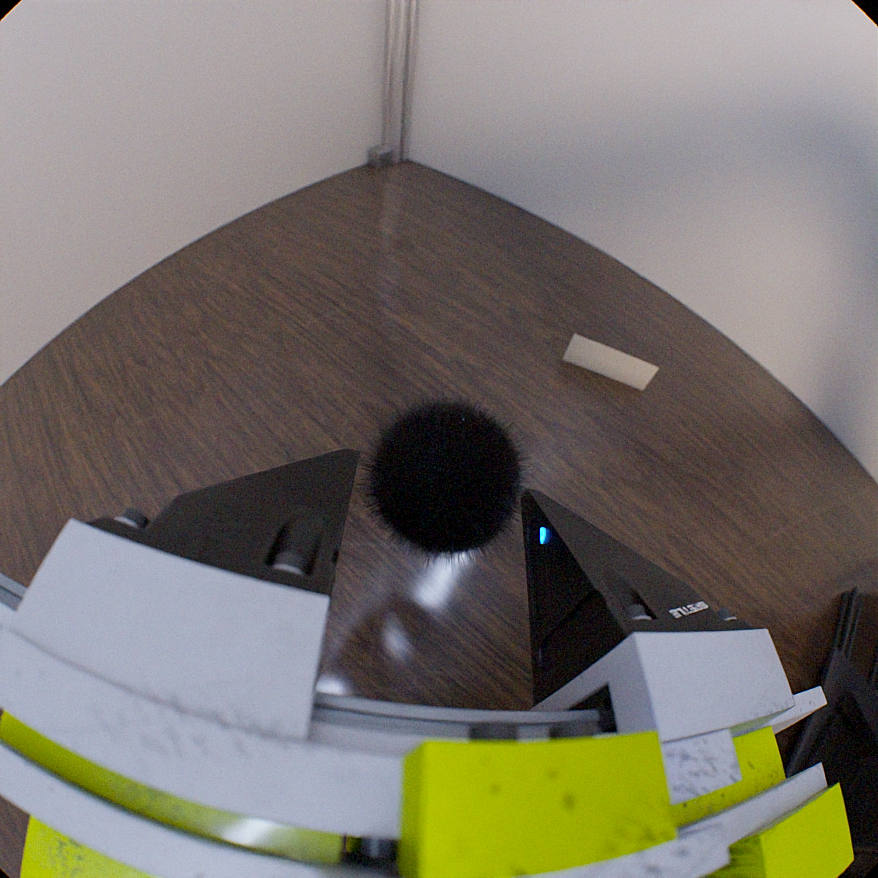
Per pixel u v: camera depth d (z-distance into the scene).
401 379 0.330
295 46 0.316
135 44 0.192
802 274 0.294
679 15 0.199
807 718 0.197
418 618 0.241
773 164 0.248
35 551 0.223
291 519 0.073
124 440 0.281
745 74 0.204
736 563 0.270
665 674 0.056
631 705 0.056
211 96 0.299
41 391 0.296
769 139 0.234
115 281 0.362
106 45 0.170
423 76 0.427
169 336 0.338
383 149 0.513
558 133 0.386
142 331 0.340
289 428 0.299
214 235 0.424
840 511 0.302
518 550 0.268
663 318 0.406
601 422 0.326
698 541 0.278
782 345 0.358
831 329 0.299
